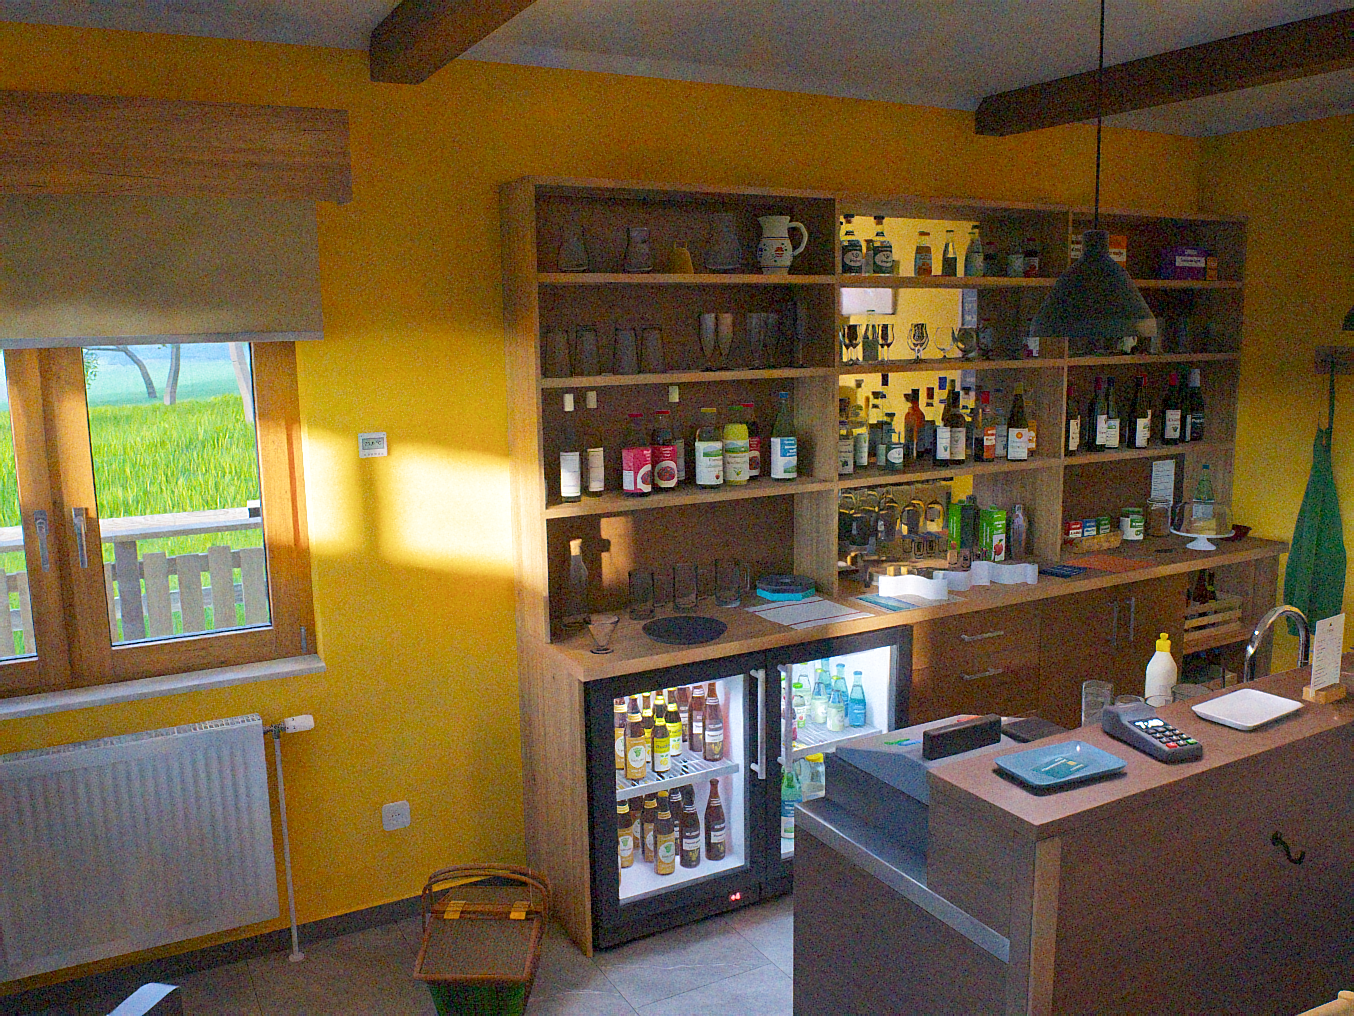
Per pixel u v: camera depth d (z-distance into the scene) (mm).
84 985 3033
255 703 3169
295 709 3226
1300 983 2025
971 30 3135
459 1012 2875
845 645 3479
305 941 3322
